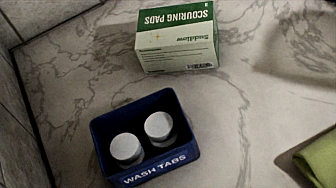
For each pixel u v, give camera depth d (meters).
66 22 0.784
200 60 0.637
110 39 0.732
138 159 0.577
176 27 0.630
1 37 0.749
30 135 0.634
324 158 0.517
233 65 0.646
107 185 0.587
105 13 0.769
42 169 0.606
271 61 0.635
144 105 0.601
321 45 0.630
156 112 0.594
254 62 0.641
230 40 0.673
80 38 0.750
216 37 0.649
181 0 0.744
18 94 0.687
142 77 0.673
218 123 0.600
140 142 0.607
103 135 0.621
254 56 0.647
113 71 0.693
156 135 0.575
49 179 0.615
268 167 0.550
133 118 0.615
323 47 0.627
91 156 0.618
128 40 0.722
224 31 0.685
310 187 0.524
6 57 0.734
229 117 0.601
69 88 0.695
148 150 0.597
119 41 0.725
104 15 0.767
